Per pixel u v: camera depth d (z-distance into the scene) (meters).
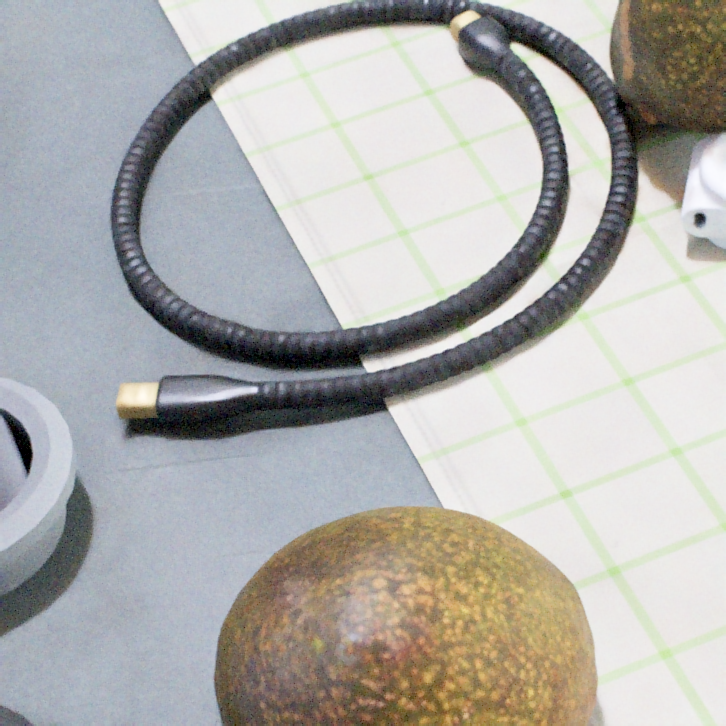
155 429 0.546
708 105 0.557
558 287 0.553
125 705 0.486
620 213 0.571
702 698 0.470
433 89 0.628
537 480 0.518
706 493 0.510
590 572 0.497
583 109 0.614
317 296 0.574
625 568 0.497
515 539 0.429
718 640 0.480
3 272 0.594
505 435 0.530
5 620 0.507
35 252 0.598
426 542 0.408
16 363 0.568
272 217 0.598
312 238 0.588
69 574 0.515
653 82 0.565
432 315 0.551
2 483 0.516
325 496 0.524
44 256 0.597
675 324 0.550
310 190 0.602
